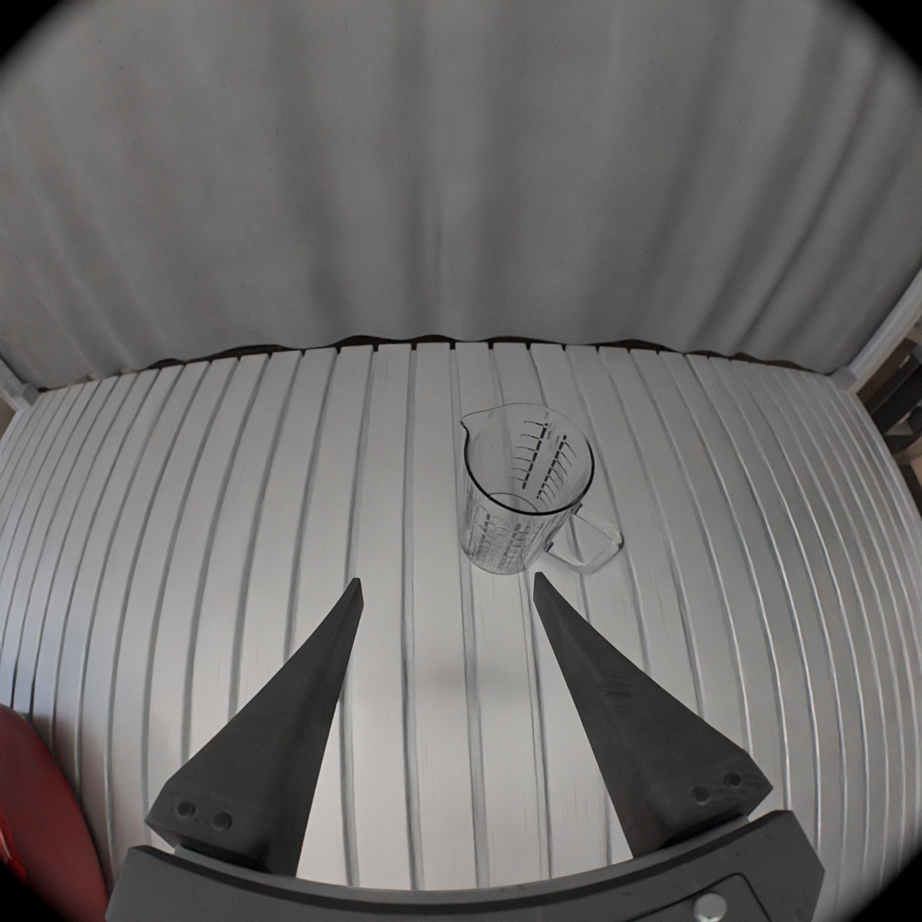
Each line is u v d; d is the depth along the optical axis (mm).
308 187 292
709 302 406
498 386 443
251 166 254
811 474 378
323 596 292
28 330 325
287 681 90
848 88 117
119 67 123
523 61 197
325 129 249
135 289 345
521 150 274
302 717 78
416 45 186
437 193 316
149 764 185
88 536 303
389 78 207
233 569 298
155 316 384
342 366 441
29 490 321
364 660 265
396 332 460
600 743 80
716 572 308
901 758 141
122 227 267
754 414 425
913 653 213
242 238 326
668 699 77
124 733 195
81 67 98
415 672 262
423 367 441
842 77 112
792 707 220
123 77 135
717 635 271
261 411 400
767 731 212
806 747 193
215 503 334
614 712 78
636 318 459
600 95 217
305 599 289
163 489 338
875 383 667
